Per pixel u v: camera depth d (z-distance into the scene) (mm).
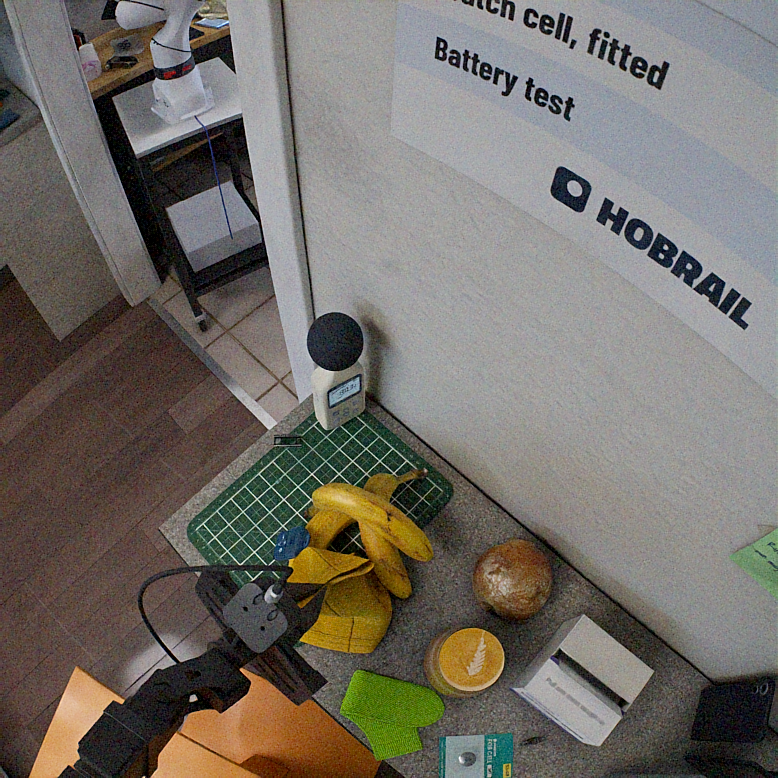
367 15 323
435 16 286
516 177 339
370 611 599
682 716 555
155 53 1175
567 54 248
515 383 508
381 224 493
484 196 378
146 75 1477
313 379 660
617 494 497
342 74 386
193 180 2369
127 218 1679
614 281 342
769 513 350
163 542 1532
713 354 313
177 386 1806
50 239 1574
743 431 329
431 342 571
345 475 718
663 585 535
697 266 280
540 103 285
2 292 2015
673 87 218
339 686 583
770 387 286
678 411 370
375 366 711
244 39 407
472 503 708
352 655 604
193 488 1626
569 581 656
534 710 571
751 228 236
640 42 213
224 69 1455
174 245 1543
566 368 439
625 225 301
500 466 640
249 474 713
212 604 468
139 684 1304
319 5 343
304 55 397
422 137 374
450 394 615
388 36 327
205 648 1381
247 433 1730
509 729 559
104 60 1466
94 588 1437
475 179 367
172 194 2318
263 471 716
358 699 562
